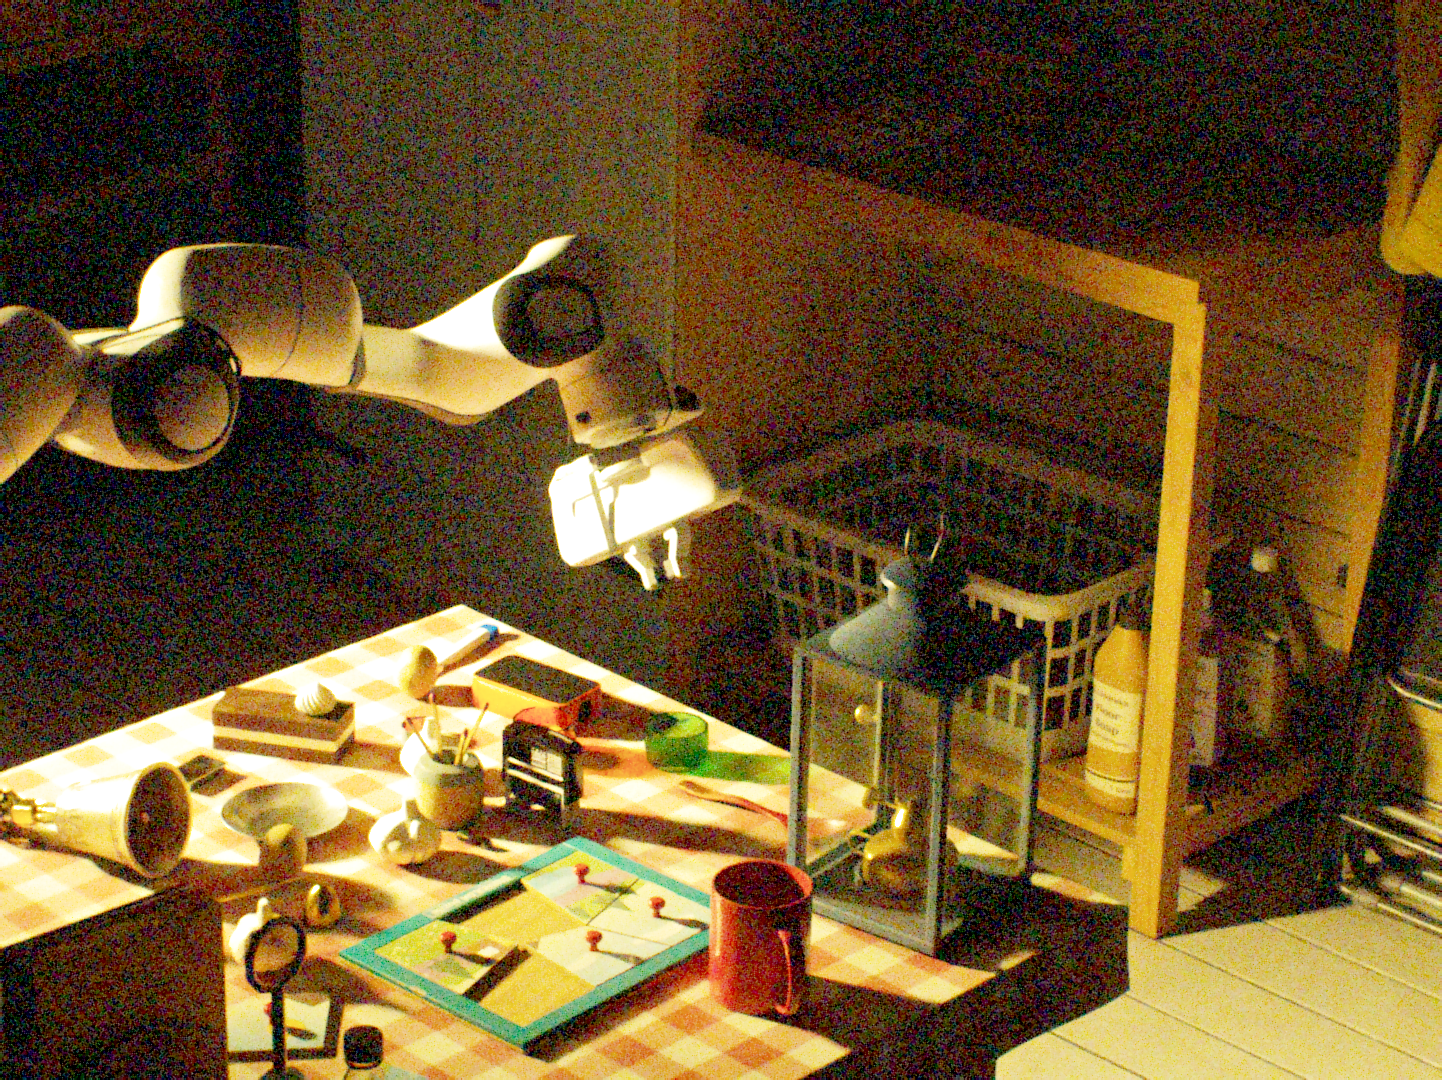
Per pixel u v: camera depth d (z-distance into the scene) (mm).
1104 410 4910
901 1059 2798
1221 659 4521
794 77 4730
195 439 2803
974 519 5145
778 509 4753
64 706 4993
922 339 5094
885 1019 2797
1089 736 4510
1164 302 4162
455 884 2986
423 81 4914
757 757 3220
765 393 4879
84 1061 2559
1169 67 4667
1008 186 4412
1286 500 4725
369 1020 2778
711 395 4800
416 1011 2792
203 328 2838
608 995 2802
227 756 3197
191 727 3250
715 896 2782
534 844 3055
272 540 5559
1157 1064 4172
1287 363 4662
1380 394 4485
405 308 5080
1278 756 4663
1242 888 4577
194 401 2793
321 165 5128
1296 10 4498
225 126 5794
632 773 3184
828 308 4922
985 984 2855
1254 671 4630
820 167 4471
